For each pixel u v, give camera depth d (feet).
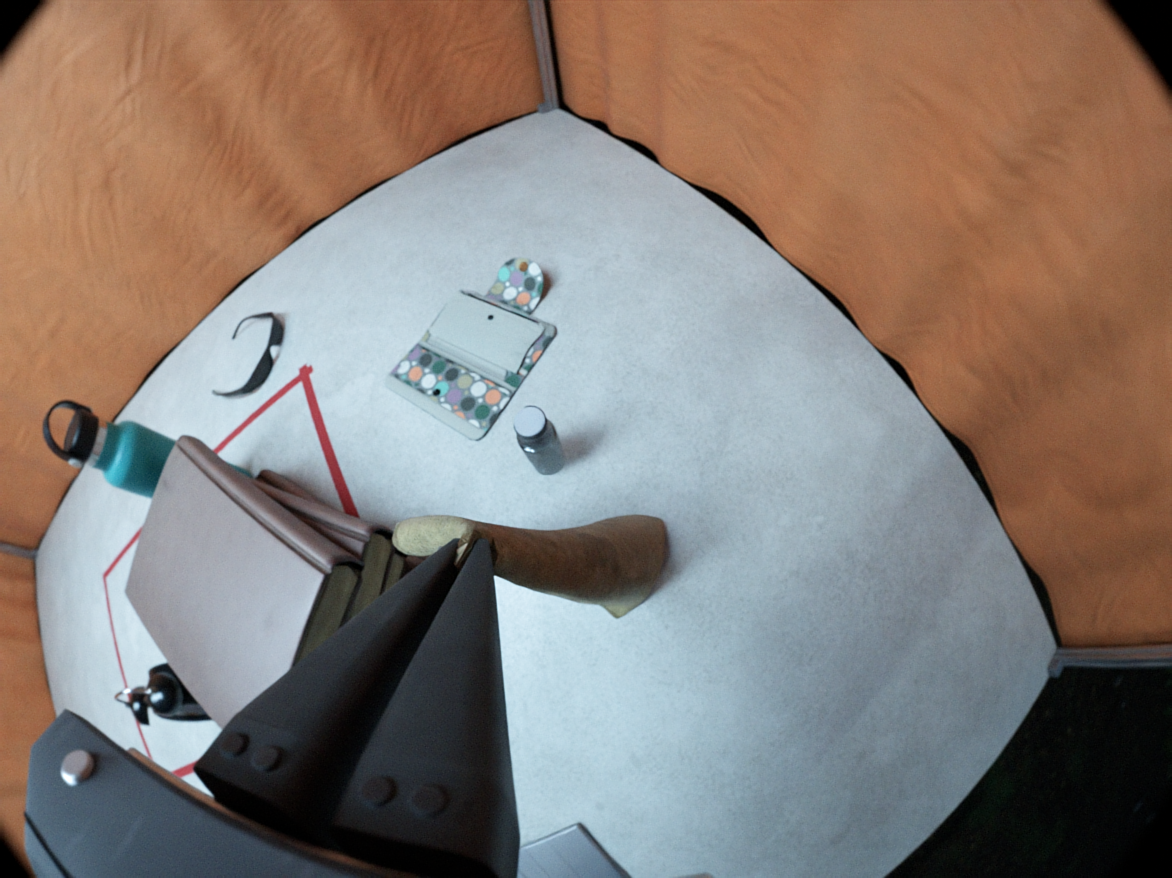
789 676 0.999
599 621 1.121
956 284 0.874
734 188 1.570
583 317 1.476
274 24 0.857
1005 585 0.949
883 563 1.070
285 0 0.782
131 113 0.679
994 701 0.803
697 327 1.419
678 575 1.144
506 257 1.626
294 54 1.058
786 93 0.978
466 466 1.321
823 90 0.827
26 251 0.605
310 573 0.713
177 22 0.516
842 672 0.976
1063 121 0.259
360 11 1.046
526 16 1.488
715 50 1.033
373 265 1.719
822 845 0.757
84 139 0.561
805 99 0.919
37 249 0.664
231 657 0.656
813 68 0.799
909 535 1.086
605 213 1.671
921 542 1.070
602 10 1.229
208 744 1.001
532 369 1.420
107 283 1.162
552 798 0.939
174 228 1.322
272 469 1.399
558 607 1.146
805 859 0.747
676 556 1.163
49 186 0.534
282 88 1.169
